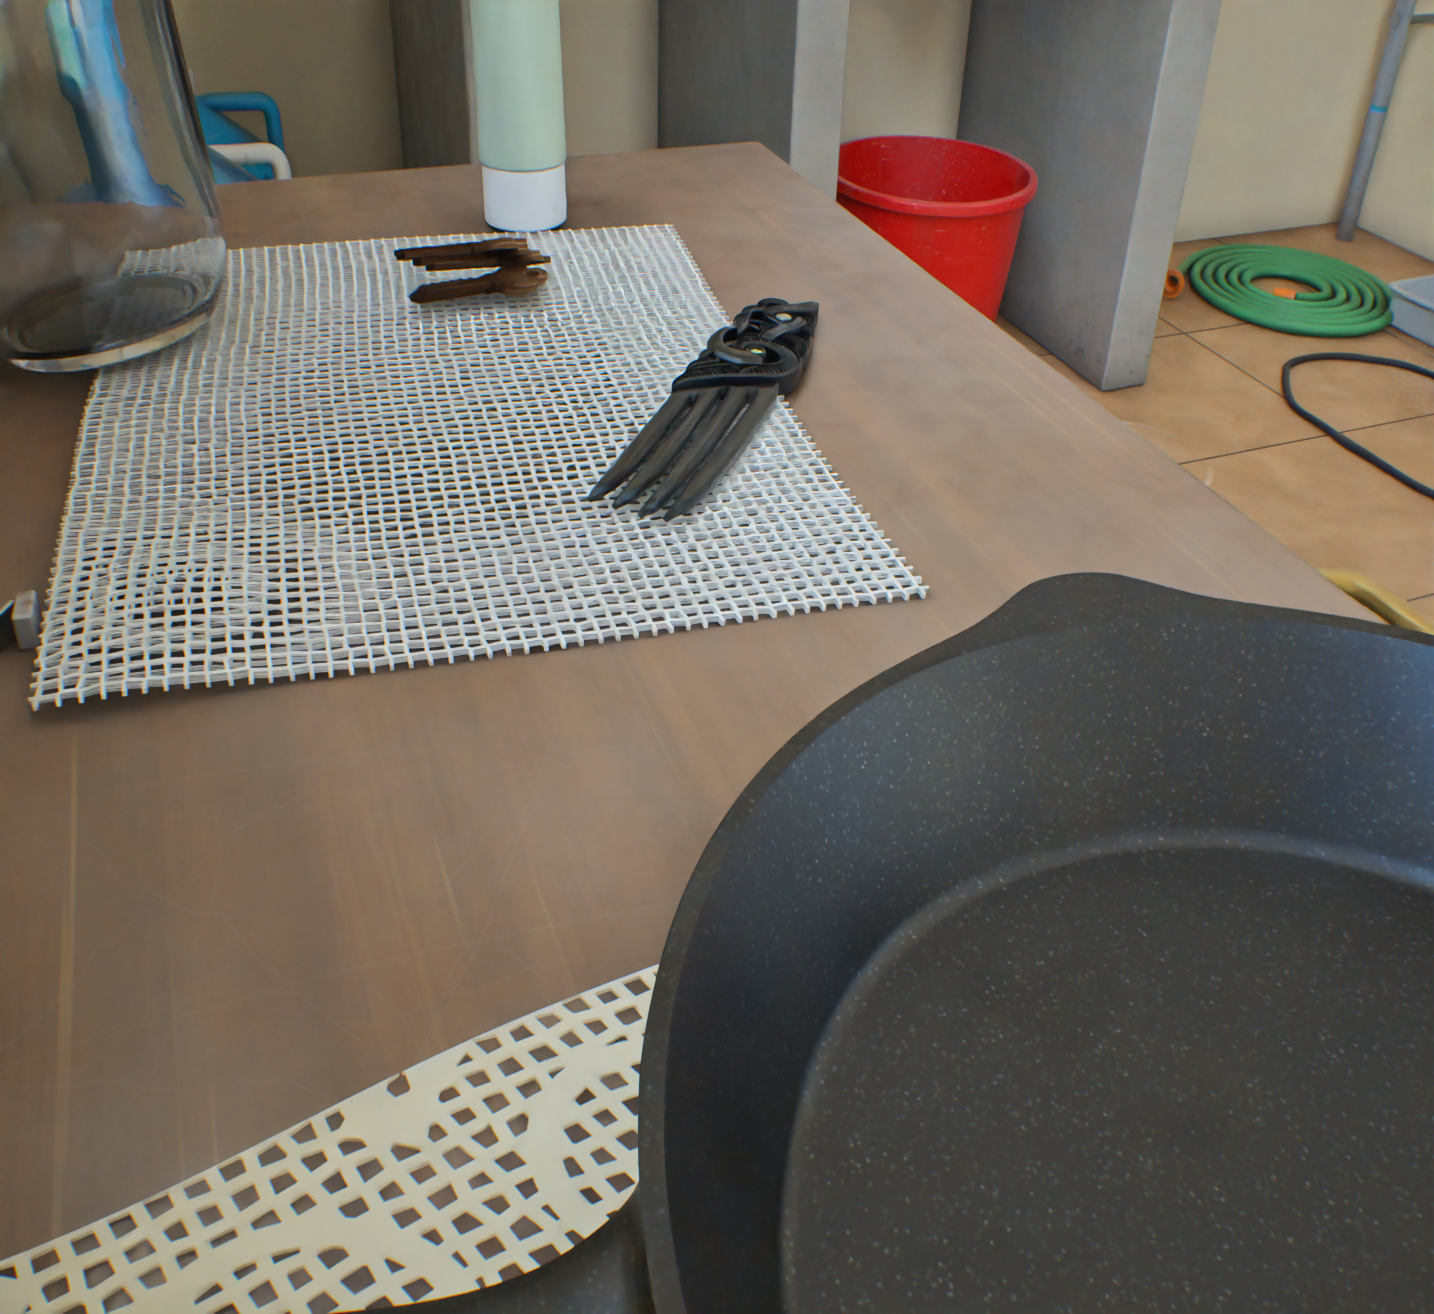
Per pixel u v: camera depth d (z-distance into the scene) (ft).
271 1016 0.820
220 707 1.057
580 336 1.657
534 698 1.083
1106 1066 0.796
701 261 1.896
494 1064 0.796
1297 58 6.786
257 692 1.074
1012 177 5.422
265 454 1.384
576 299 1.755
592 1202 0.730
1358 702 0.922
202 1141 0.750
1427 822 0.914
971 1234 0.706
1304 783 0.935
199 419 1.445
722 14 4.797
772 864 0.768
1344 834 0.933
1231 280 6.467
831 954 0.810
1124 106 5.083
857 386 1.585
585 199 2.093
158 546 1.207
